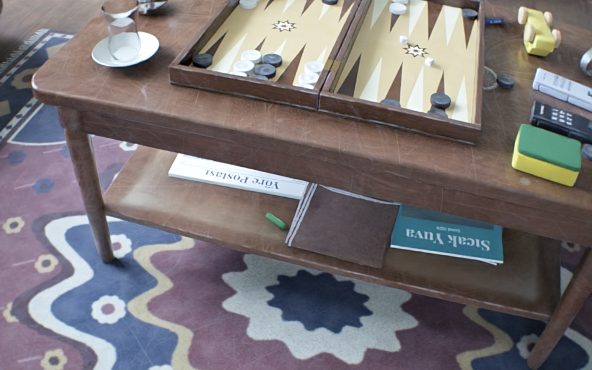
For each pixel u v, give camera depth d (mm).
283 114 870
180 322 1145
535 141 794
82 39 1019
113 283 1204
